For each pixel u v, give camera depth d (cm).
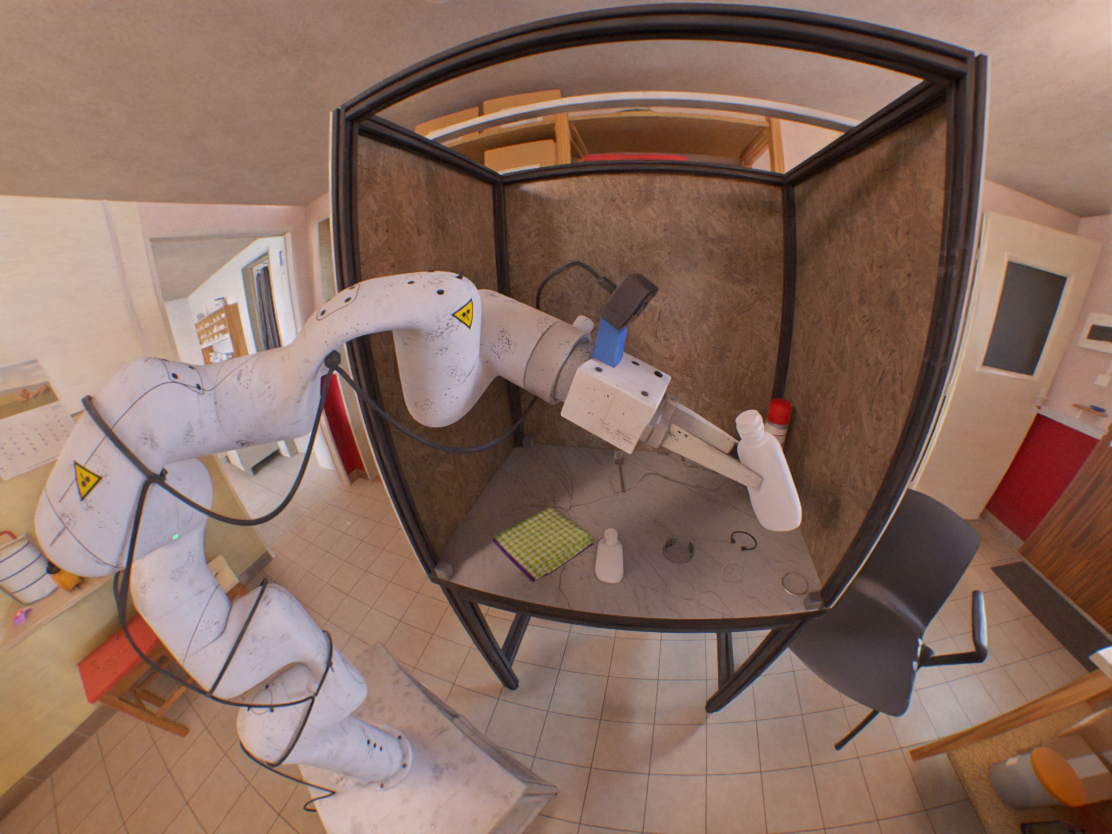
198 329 203.3
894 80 38.3
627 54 61.3
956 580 45.3
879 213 30.7
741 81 66.2
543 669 104.0
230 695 13.3
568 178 74.3
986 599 68.7
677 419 30.5
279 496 197.8
